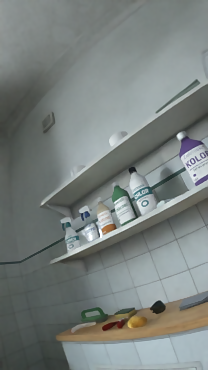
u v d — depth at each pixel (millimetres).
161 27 1091
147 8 1213
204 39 883
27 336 1200
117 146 840
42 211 1464
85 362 657
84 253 965
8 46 1320
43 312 1271
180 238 816
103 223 914
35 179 1608
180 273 782
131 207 869
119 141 837
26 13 1141
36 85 1800
